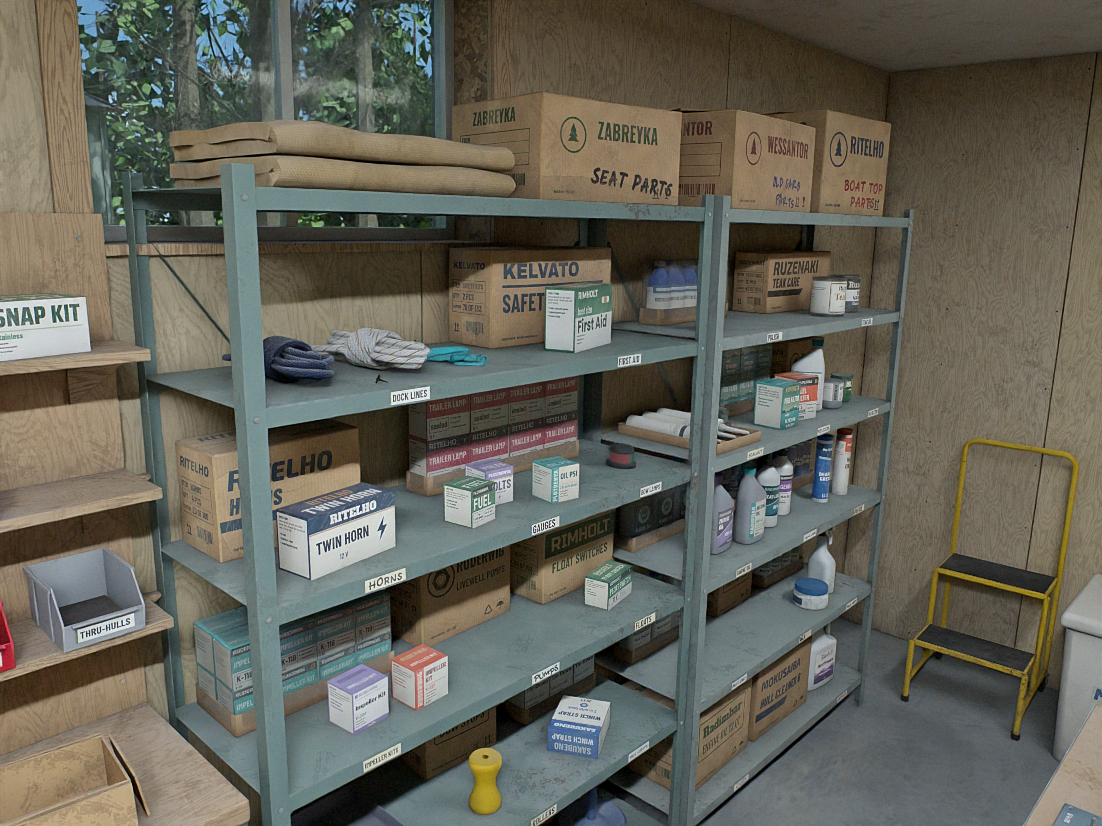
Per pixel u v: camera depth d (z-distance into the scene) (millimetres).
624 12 2291
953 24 2677
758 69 2805
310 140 1275
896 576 3811
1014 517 3433
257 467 1275
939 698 3350
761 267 2776
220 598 1702
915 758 2964
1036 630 3434
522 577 2177
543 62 2107
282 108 1775
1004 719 3208
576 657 1926
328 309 1778
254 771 1474
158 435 1552
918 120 3470
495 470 1828
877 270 3676
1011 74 3212
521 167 1735
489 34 1976
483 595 2026
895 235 3601
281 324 1706
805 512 2885
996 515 3480
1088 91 3050
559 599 2182
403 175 1409
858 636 3857
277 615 1340
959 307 3465
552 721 2162
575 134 1736
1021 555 3434
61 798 1312
